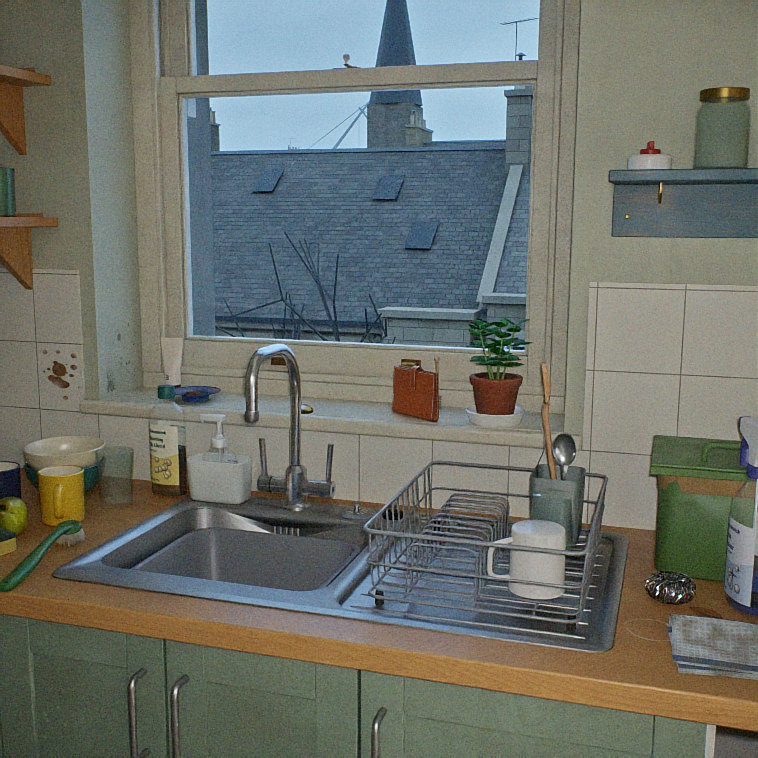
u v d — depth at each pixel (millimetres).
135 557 1642
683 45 1567
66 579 1451
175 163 2097
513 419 1778
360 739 1298
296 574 1736
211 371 2129
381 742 1273
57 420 2062
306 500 1813
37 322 2036
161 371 2169
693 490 1442
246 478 1839
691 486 1442
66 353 2026
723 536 1442
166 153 2100
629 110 1609
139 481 2006
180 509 1802
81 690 1425
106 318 2036
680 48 1569
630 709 1138
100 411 1998
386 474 1845
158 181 2093
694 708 1114
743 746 1674
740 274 1597
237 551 1772
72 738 1446
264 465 1823
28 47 1943
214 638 1303
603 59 1608
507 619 1333
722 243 1598
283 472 1913
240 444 1933
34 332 2043
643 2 1575
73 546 1602
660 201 1518
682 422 1658
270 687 1313
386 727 1267
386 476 1846
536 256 1888
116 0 2005
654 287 1635
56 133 1956
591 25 1605
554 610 1365
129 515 1773
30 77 1875
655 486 1690
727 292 1601
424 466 1818
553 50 1863
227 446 1943
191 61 2111
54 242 2000
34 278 2020
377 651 1229
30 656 1437
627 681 1139
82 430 2046
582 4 1604
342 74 1949
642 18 1579
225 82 2030
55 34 1919
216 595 1387
